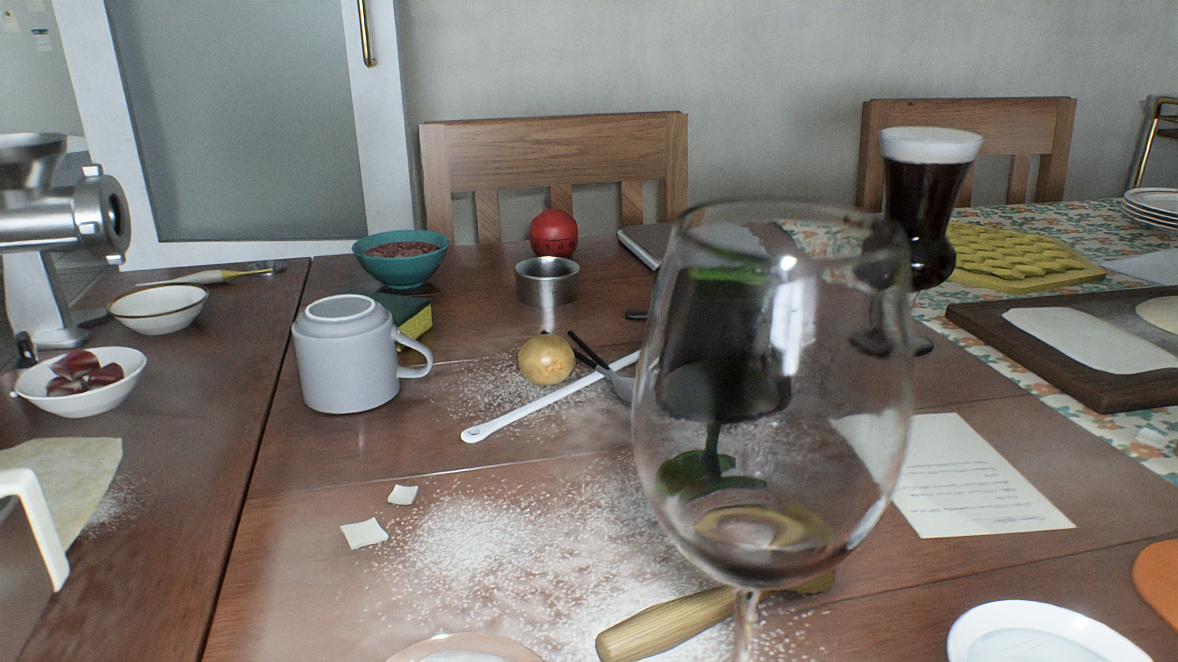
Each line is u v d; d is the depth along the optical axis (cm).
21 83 543.5
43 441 57.2
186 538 47.6
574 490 52.3
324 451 56.7
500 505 50.7
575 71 166.0
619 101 170.9
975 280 88.3
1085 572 44.5
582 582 44.1
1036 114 129.4
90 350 66.5
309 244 149.8
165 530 48.3
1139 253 100.0
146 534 47.9
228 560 46.7
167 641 39.9
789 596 43.0
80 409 60.1
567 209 111.1
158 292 81.3
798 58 176.6
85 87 136.7
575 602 42.6
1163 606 41.6
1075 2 187.4
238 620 41.3
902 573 44.6
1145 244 103.6
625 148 110.3
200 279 88.8
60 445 56.8
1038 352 68.2
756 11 170.0
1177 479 53.1
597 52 165.5
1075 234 107.8
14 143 72.7
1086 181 209.8
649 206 182.5
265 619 41.4
